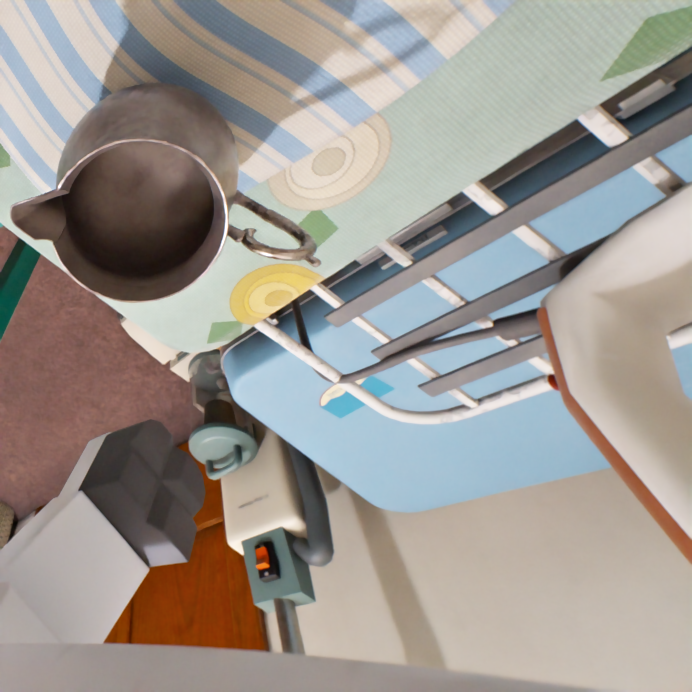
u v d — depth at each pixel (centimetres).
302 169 25.5
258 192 26.5
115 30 23.4
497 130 23.4
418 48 22.0
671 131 24.2
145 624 137.7
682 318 25.4
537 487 82.4
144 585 145.8
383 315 59.6
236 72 23.4
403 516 93.7
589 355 24.2
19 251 73.3
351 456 74.0
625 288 25.1
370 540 95.6
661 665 66.1
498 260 53.9
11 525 215.5
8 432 188.0
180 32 23.0
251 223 27.6
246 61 23.1
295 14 22.0
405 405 66.7
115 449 8.7
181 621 128.3
